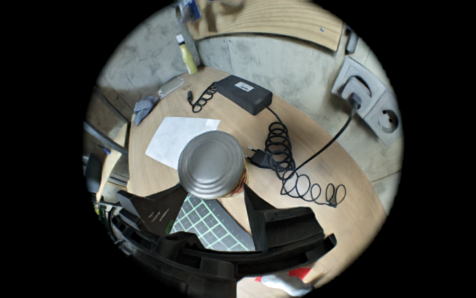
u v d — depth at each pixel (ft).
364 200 0.389
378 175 0.343
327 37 0.212
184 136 0.821
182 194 0.327
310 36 0.278
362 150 0.457
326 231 0.388
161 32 0.671
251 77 1.030
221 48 0.958
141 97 1.285
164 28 0.641
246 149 0.711
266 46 0.589
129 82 0.902
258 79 0.974
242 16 0.391
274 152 0.614
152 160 0.760
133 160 0.795
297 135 0.716
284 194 0.537
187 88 1.224
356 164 0.536
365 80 0.179
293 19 0.243
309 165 0.609
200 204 0.563
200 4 0.348
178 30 0.837
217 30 0.658
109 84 0.564
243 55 0.841
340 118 0.531
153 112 1.119
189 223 0.507
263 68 0.809
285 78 0.718
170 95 1.234
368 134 0.366
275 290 0.210
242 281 0.291
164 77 1.390
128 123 1.267
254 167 0.650
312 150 0.651
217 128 0.818
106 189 1.226
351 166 0.541
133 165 0.764
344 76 0.265
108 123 0.905
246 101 0.742
